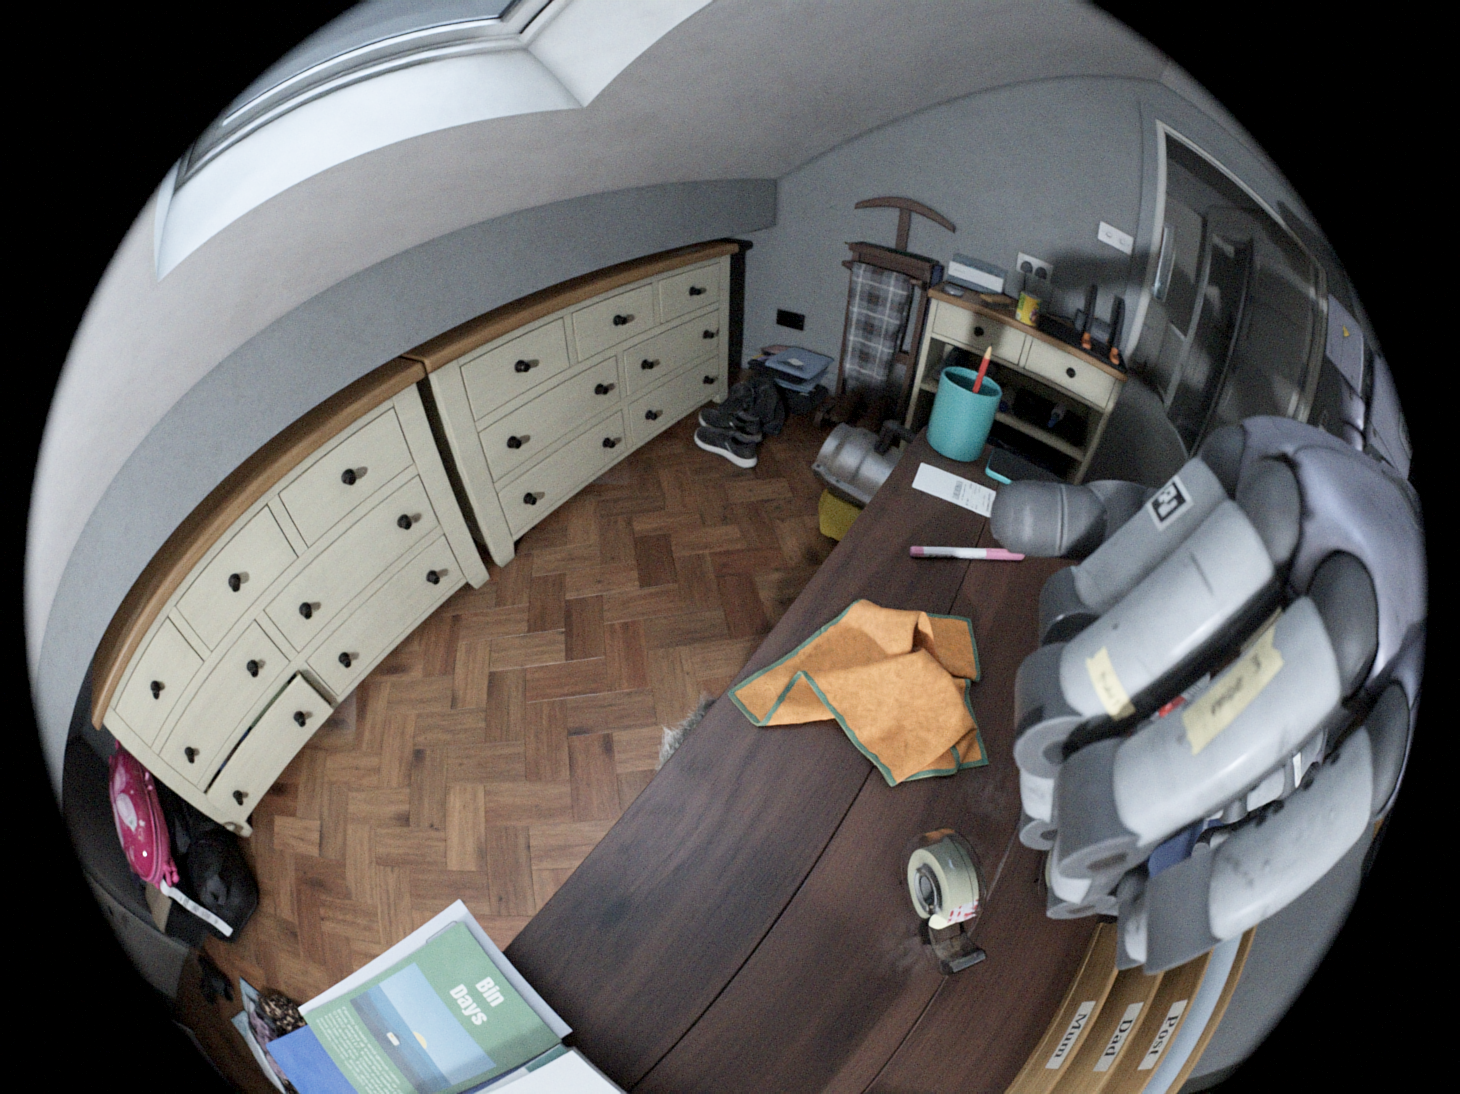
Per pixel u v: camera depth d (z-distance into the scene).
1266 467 0.056
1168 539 0.099
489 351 1.153
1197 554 0.076
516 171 0.738
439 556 1.333
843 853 0.304
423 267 0.836
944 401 0.555
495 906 0.918
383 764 1.118
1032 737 0.110
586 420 1.611
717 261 1.715
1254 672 0.052
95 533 0.261
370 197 0.481
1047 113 0.780
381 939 0.795
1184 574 0.079
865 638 0.406
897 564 0.474
